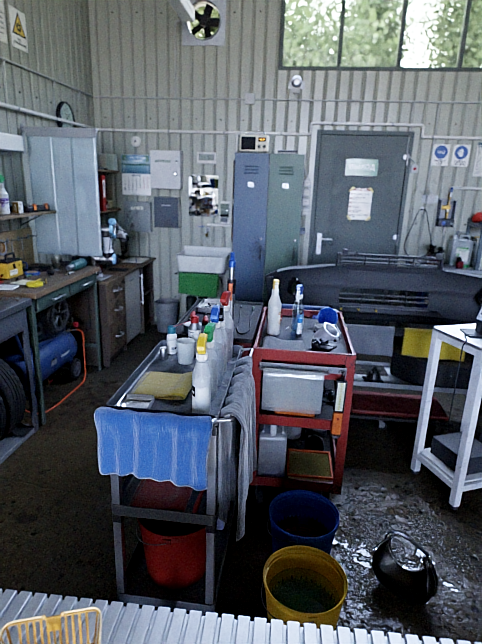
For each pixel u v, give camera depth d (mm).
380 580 1880
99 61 4462
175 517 1485
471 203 4427
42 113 3608
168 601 1590
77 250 4410
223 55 4318
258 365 2050
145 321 4956
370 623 1725
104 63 4461
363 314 3246
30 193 3598
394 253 4654
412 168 4370
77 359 3686
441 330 2344
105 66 4468
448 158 4336
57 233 4069
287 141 4465
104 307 3796
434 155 4343
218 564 1788
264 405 2287
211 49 4316
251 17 4203
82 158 4002
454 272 3057
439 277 3158
